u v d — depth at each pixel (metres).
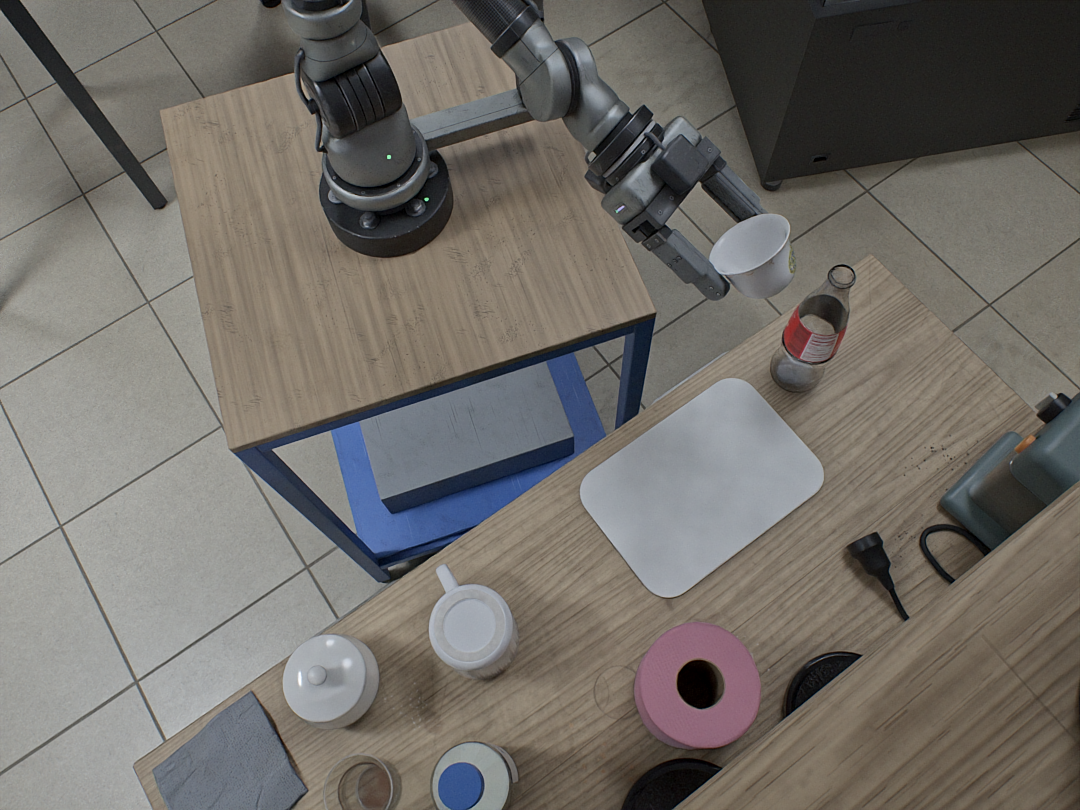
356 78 0.907
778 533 0.910
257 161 1.184
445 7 2.445
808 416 0.960
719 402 0.968
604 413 1.940
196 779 0.840
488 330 1.066
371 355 1.060
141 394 2.013
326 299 1.094
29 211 2.234
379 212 1.080
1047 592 0.430
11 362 2.062
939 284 2.028
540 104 0.717
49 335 2.087
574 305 1.074
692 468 0.939
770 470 0.934
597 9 2.415
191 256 1.129
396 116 0.987
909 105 1.901
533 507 0.934
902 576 0.887
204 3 2.496
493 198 1.142
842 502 0.920
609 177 0.731
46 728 1.731
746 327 2.008
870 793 0.398
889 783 0.400
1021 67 1.845
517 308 1.076
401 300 1.088
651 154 0.711
